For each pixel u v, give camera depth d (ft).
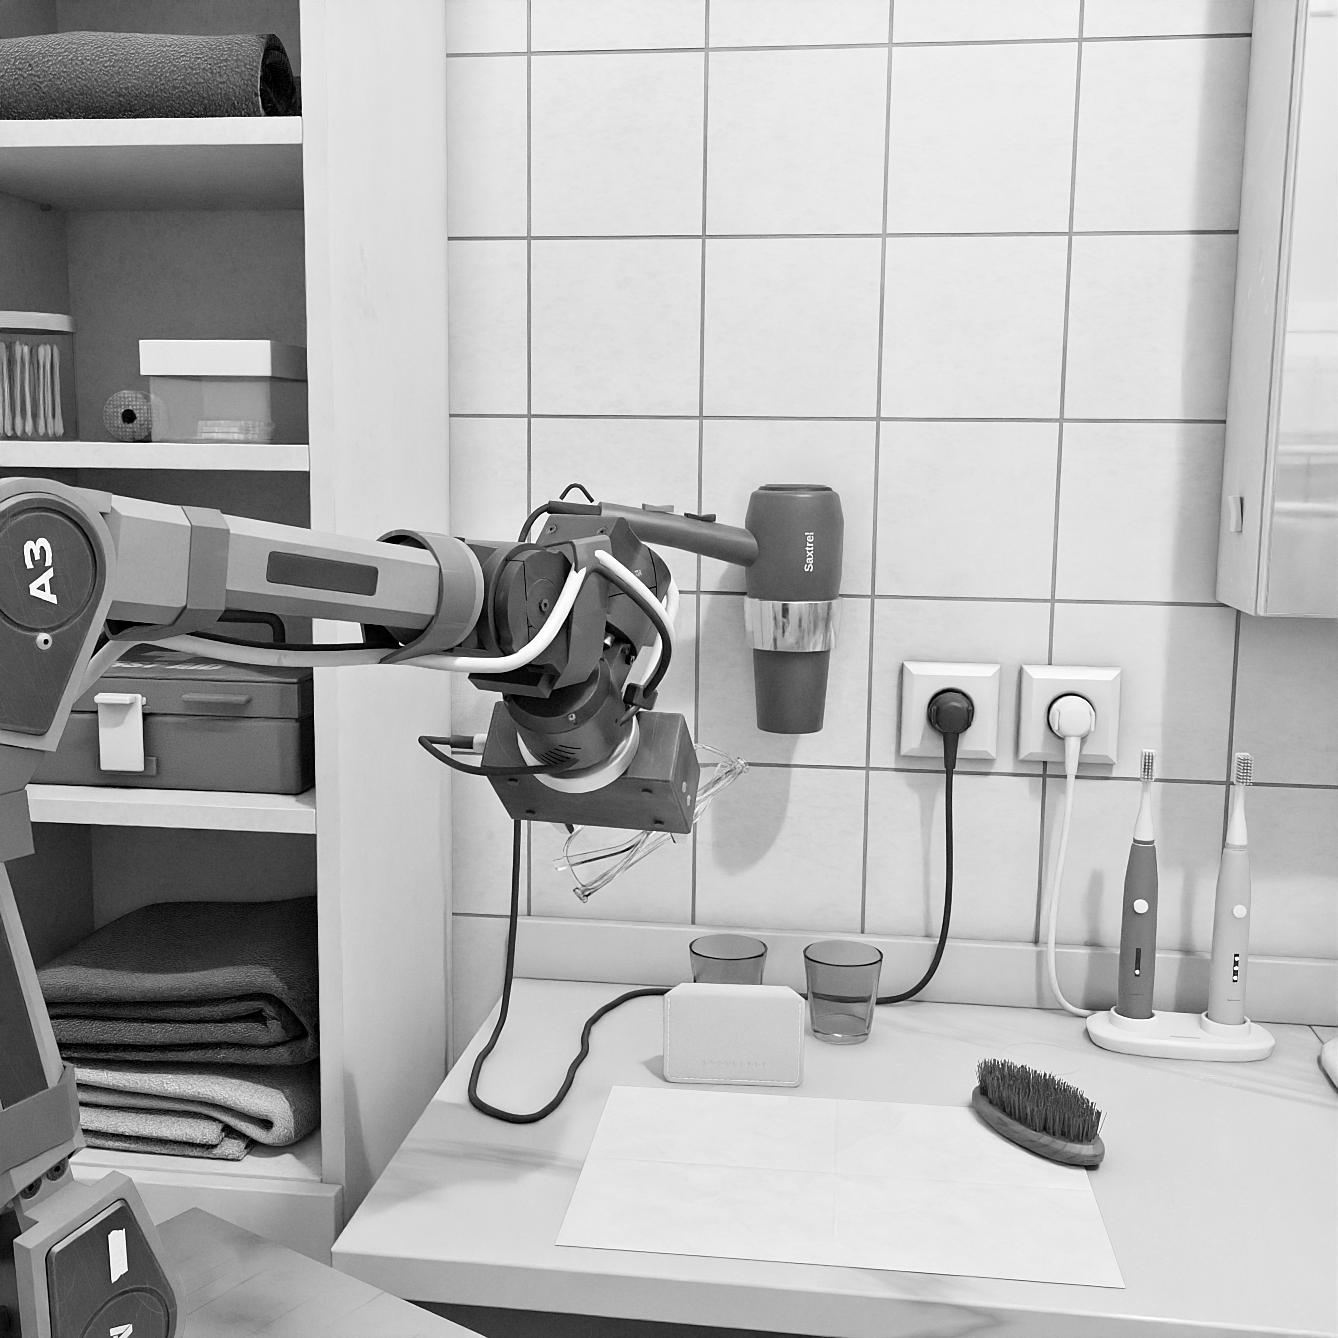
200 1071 3.910
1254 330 3.895
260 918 4.379
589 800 2.887
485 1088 3.810
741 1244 3.072
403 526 4.048
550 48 4.283
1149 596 4.260
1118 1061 4.030
